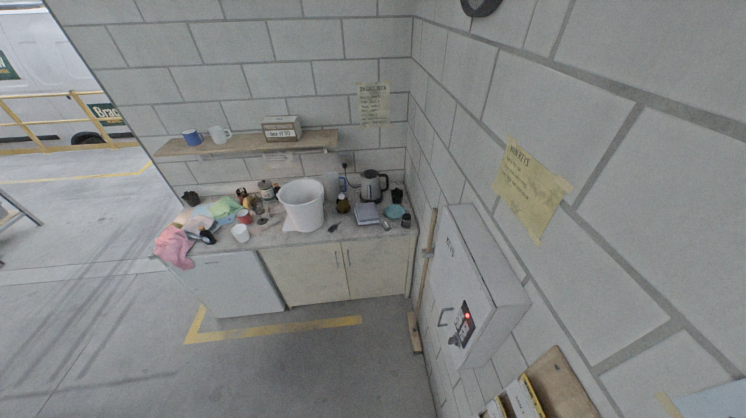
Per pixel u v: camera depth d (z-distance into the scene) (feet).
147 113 5.035
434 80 3.709
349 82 5.104
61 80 12.746
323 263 5.806
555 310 1.657
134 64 4.479
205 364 6.077
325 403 5.485
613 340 1.270
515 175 1.952
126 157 13.867
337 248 5.520
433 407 5.416
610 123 1.200
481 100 2.392
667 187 0.993
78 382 5.790
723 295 0.856
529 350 1.966
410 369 5.970
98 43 4.228
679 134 0.941
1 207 8.933
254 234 5.354
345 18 4.419
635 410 1.180
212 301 6.231
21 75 12.701
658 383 1.075
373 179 5.716
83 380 5.821
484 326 2.037
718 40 0.818
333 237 5.270
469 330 2.242
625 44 1.102
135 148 14.670
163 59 4.485
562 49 1.435
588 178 1.344
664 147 0.992
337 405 5.457
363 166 6.444
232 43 4.455
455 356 2.745
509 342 2.251
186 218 5.751
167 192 11.374
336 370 5.967
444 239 2.798
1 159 13.871
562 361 1.573
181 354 6.248
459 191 3.112
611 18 1.151
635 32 1.059
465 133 2.808
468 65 2.593
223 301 6.286
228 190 6.358
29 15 11.772
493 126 2.227
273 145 5.088
